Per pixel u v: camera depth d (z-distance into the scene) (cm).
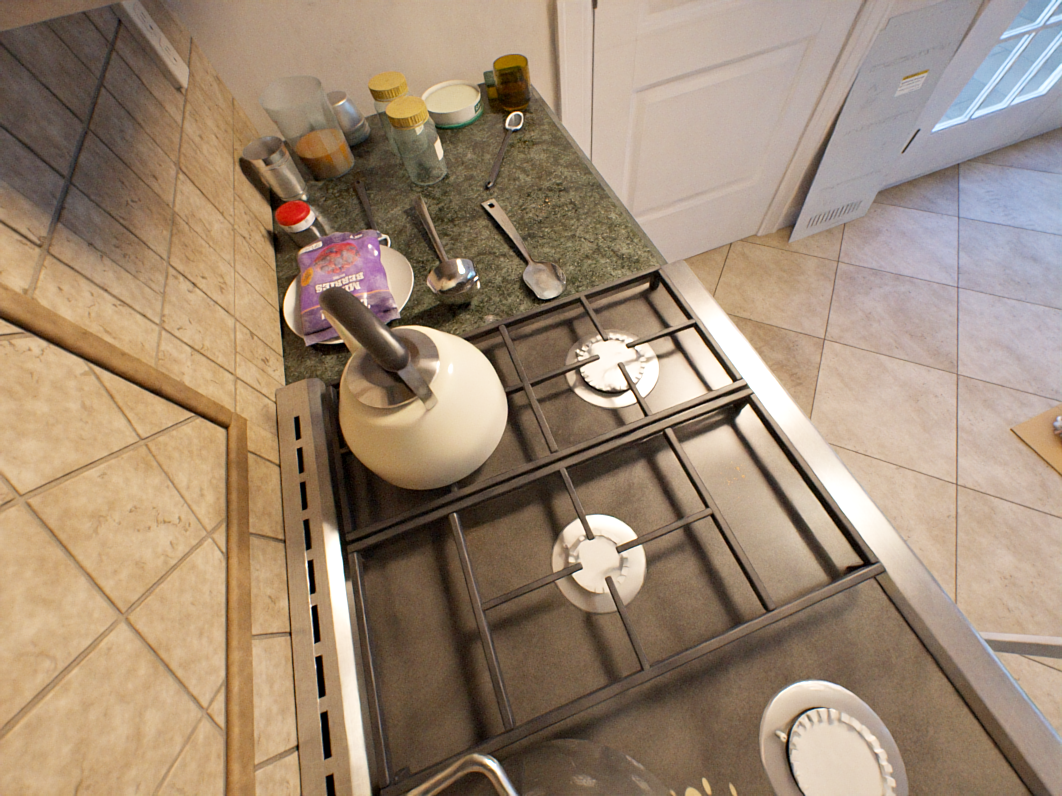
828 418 147.0
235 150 76.4
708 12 105.3
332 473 52.5
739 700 40.7
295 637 42.9
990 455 136.3
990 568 121.1
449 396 41.8
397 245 75.1
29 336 29.5
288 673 41.0
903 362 154.9
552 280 67.5
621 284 62.0
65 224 35.5
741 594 45.0
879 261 178.4
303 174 88.2
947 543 125.1
